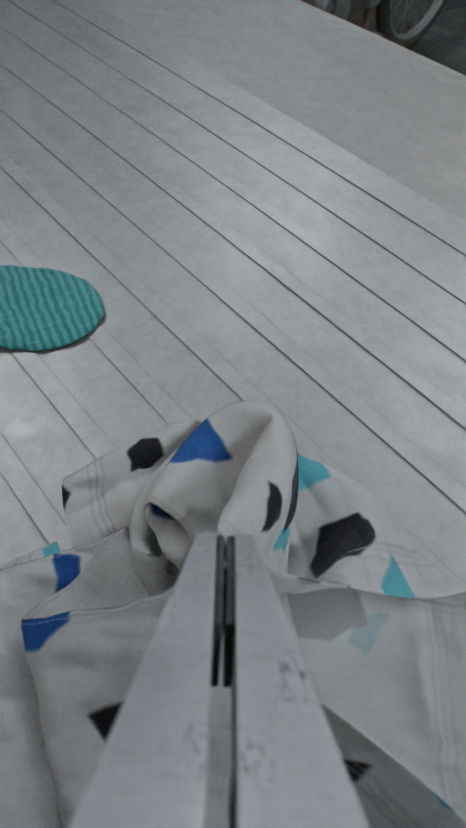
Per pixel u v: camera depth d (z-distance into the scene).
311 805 0.075
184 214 0.412
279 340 0.341
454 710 0.224
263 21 0.705
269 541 0.192
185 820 0.072
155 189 0.429
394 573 0.205
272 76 0.569
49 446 0.292
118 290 0.362
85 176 0.434
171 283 0.368
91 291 0.355
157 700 0.090
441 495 0.285
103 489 0.273
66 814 0.189
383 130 0.519
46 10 0.628
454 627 0.245
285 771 0.079
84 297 0.350
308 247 0.395
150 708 0.089
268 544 0.191
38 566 0.251
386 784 0.161
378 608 0.238
